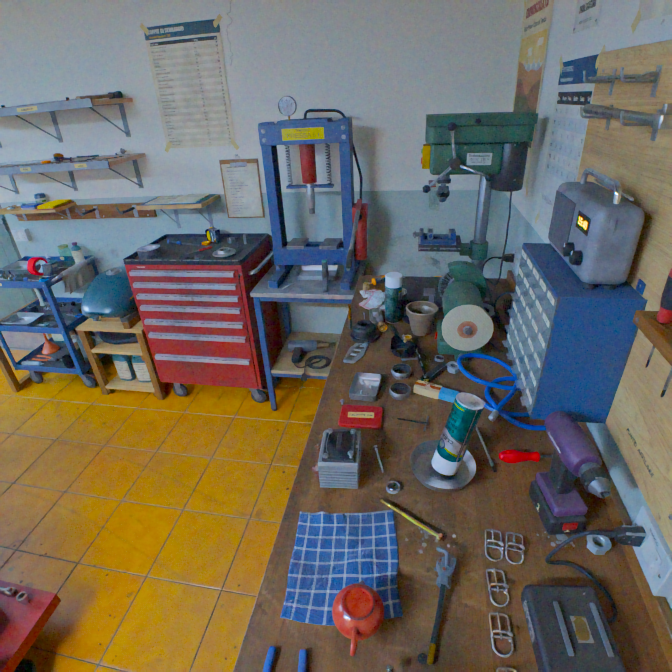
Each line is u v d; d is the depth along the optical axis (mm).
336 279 2274
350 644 674
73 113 2362
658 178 704
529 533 829
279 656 663
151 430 2487
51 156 2517
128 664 1417
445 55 1932
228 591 1642
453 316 1242
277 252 2255
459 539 828
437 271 2469
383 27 1918
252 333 2350
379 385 1259
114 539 1859
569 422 793
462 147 1465
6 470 2245
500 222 2205
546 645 611
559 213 886
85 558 1780
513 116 1372
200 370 2546
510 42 1861
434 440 1018
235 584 1663
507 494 914
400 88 2034
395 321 1604
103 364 3152
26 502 2052
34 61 2249
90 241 2774
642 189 757
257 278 2387
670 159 669
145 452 2331
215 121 2257
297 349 2531
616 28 916
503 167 1477
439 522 864
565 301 759
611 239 716
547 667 587
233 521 1921
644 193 750
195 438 2412
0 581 1489
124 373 2782
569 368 824
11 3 2113
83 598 1626
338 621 652
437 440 1018
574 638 615
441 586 731
